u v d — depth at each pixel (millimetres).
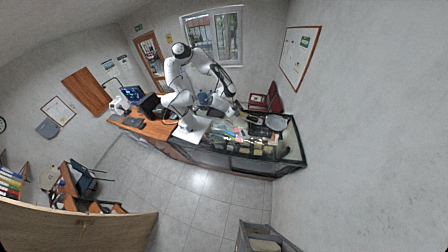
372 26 142
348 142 309
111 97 1769
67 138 907
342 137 348
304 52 712
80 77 1023
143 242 655
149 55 2024
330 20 353
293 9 799
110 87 1705
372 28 145
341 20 279
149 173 1434
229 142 1367
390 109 140
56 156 679
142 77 2523
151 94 945
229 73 2030
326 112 485
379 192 123
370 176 173
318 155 502
